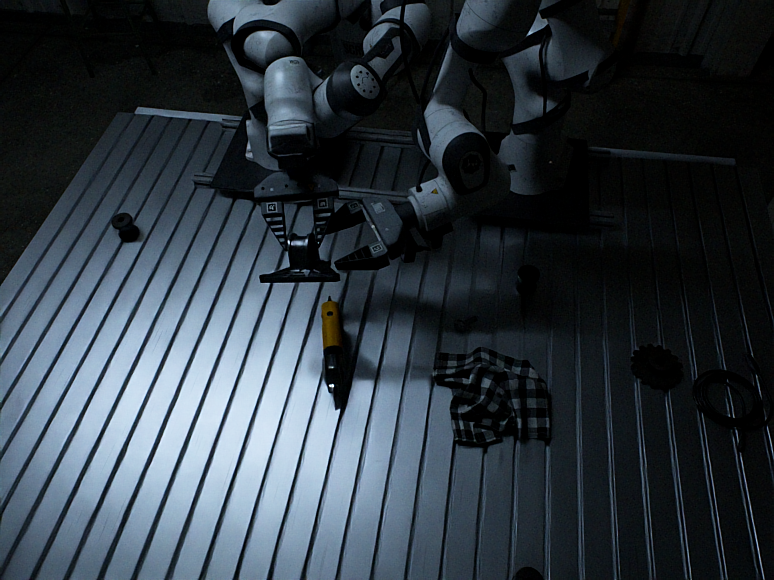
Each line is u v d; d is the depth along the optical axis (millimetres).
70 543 1028
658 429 1112
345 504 1050
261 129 1417
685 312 1269
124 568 1002
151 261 1384
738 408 1131
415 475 1075
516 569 981
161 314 1297
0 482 1094
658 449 1090
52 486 1086
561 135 1401
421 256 1368
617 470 1070
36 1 3248
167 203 1508
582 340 1226
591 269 1331
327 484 1083
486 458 1102
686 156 1534
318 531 1025
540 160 1350
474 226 1416
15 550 1037
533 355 1210
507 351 1217
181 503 1060
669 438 1114
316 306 1311
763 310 1255
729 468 1067
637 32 2838
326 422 1140
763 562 978
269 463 1109
